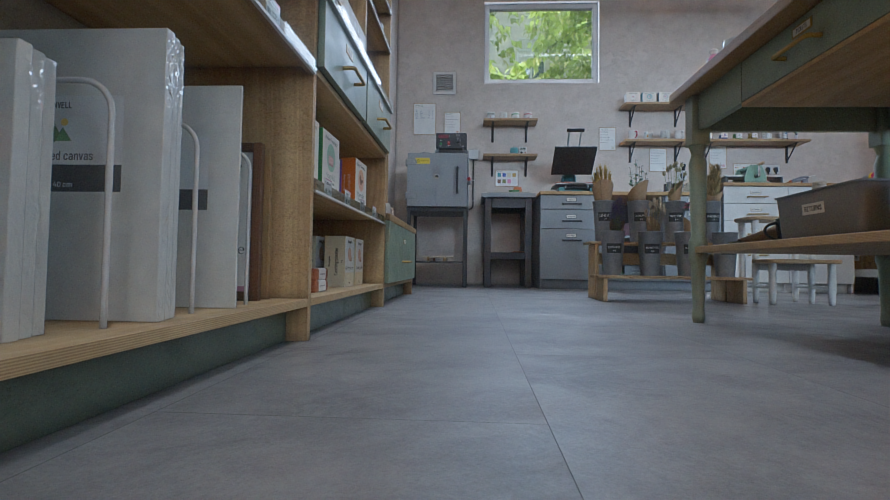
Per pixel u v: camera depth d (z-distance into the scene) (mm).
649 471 453
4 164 499
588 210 4163
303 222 1191
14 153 501
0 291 493
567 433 553
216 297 907
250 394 697
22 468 439
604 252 2789
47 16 923
